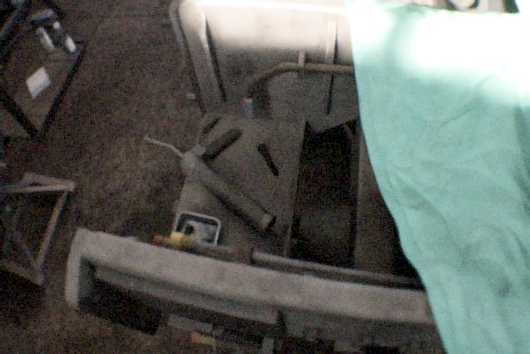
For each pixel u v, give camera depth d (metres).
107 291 0.615
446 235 0.558
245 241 0.917
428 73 0.700
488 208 0.538
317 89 0.928
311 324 0.577
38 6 3.352
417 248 0.510
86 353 1.707
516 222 0.505
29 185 2.167
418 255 0.494
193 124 2.336
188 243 0.577
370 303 0.444
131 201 2.114
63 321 1.793
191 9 0.779
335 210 0.981
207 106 1.087
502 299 0.411
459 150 0.624
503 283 0.450
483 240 0.510
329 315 0.467
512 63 0.615
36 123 1.813
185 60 0.928
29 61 2.893
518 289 0.431
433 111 0.694
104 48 2.809
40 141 1.814
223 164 1.026
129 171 2.213
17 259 1.985
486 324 0.395
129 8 3.039
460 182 0.602
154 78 2.568
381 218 0.757
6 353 1.704
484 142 0.591
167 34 2.790
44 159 2.330
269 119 1.082
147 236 2.002
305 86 0.928
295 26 0.769
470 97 0.659
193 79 0.989
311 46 0.809
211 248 0.575
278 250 0.899
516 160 0.560
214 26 0.813
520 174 0.551
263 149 1.015
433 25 0.667
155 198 2.110
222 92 1.017
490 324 0.394
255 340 1.425
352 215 0.844
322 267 0.555
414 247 0.514
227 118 1.100
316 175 2.092
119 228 2.037
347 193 2.024
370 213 0.764
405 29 0.681
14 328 1.776
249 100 0.919
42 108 1.856
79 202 2.141
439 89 0.699
